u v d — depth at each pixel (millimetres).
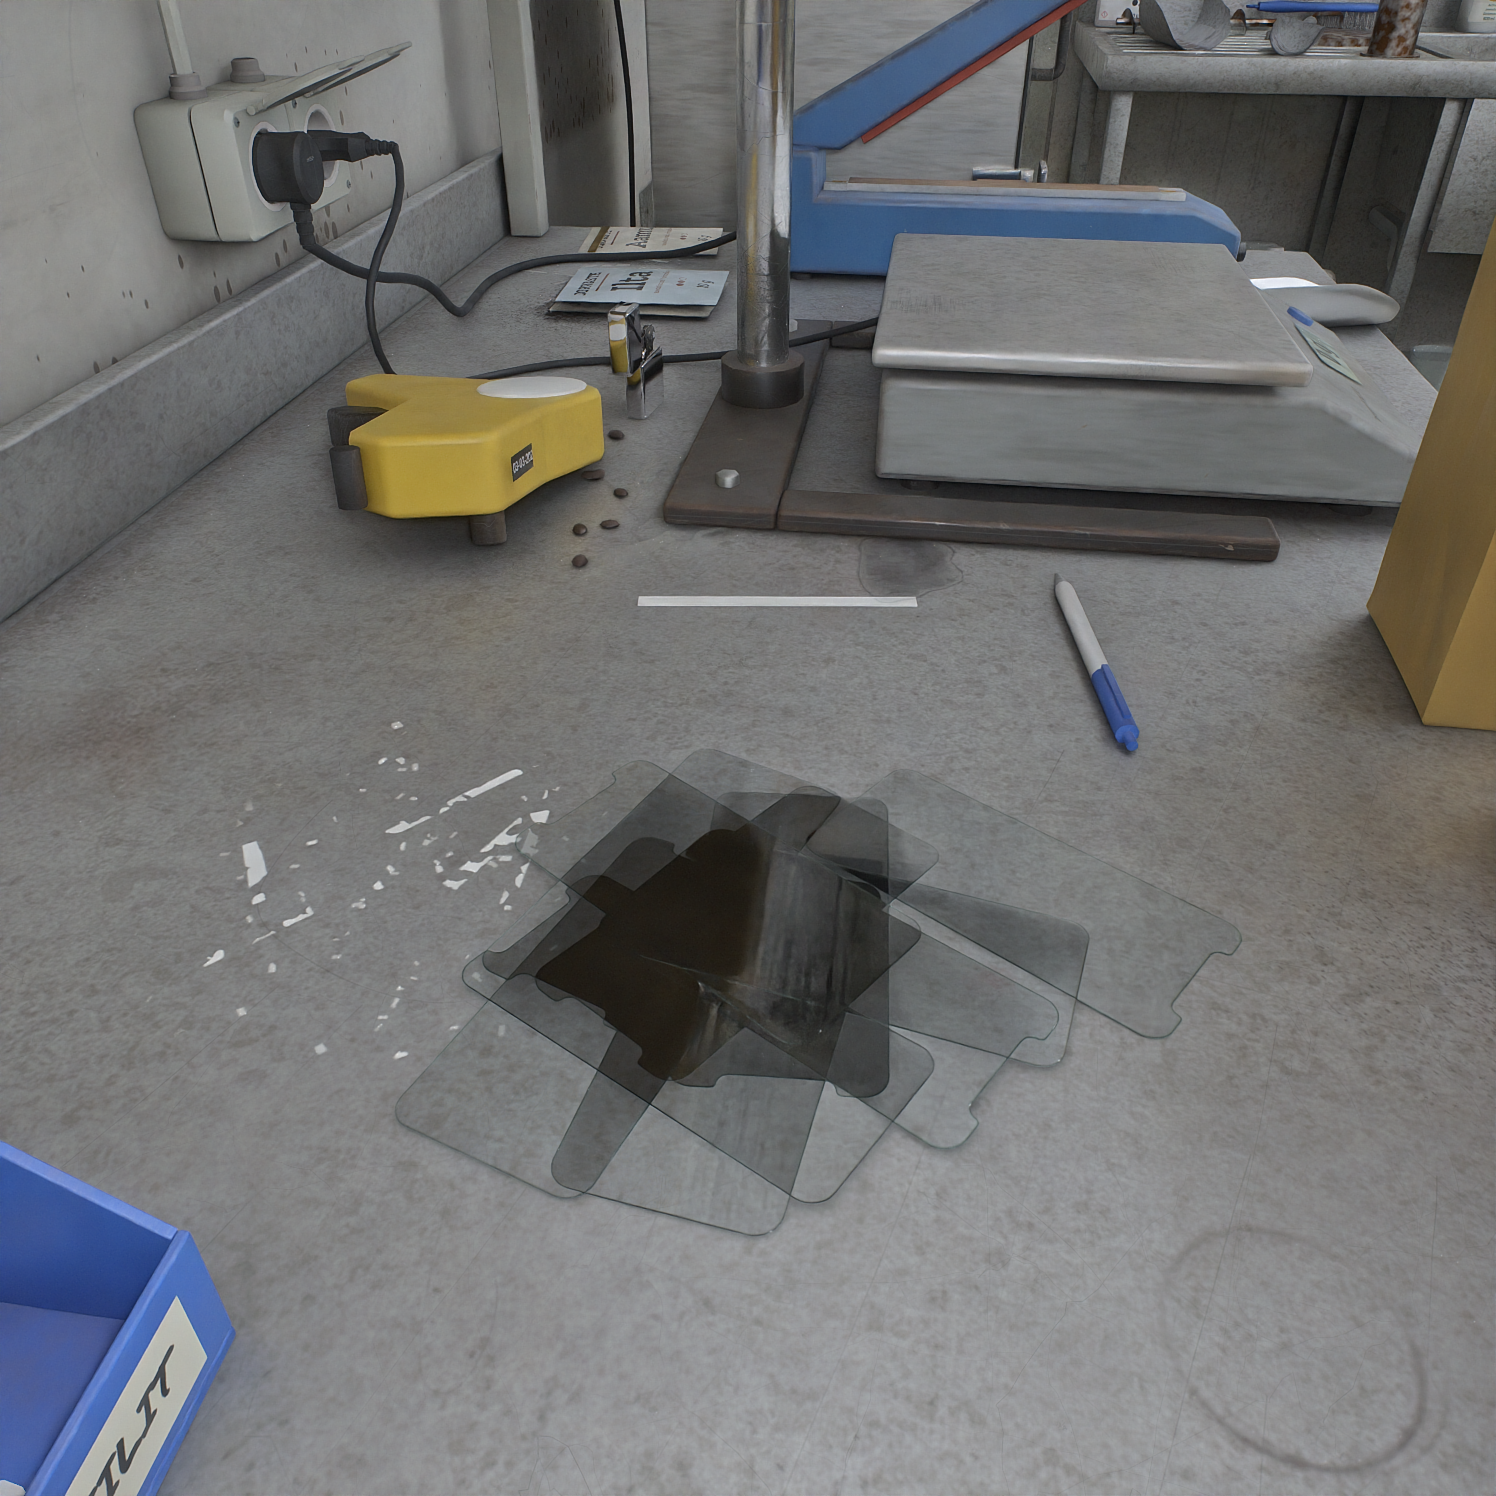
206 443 696
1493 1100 336
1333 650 533
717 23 1143
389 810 440
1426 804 444
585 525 636
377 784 453
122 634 543
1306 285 943
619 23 1343
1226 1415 267
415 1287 291
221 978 373
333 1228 303
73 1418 226
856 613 560
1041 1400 269
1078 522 612
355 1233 302
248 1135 326
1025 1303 288
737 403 746
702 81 1172
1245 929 391
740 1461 259
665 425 754
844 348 879
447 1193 311
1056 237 980
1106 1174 316
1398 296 2281
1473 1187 313
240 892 404
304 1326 283
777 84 651
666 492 671
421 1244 300
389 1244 300
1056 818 437
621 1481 255
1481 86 2049
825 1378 273
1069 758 467
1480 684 469
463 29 1103
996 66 1131
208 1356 269
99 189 642
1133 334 628
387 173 975
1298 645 537
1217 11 2276
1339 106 2674
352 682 511
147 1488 249
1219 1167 318
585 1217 306
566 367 844
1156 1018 359
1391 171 2474
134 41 659
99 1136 326
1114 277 720
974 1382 272
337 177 780
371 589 578
